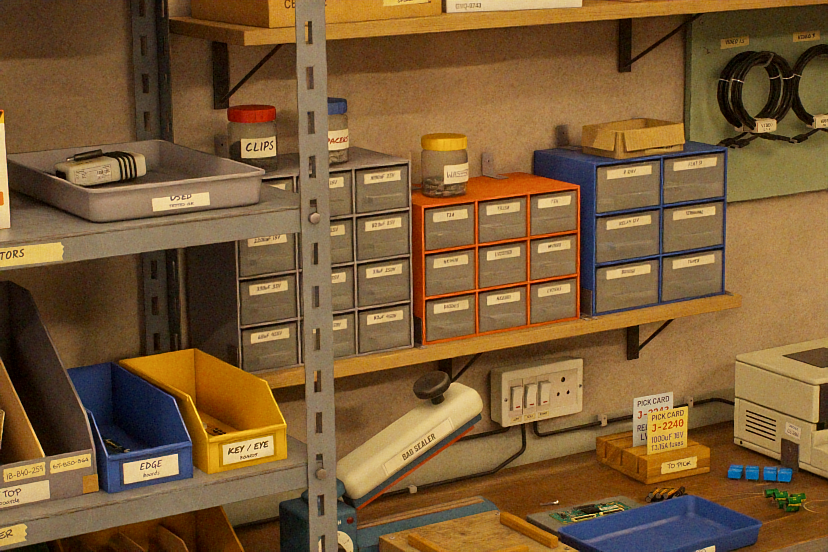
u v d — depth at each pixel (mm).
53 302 2596
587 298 2884
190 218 2149
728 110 3072
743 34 3123
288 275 2619
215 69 2649
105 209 2121
